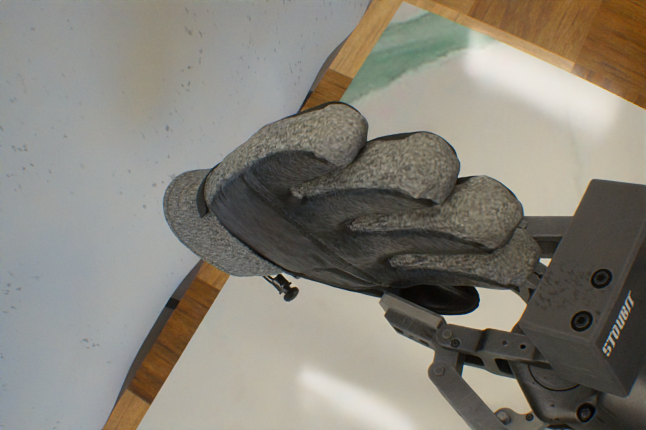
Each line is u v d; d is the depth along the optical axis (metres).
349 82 0.897
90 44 0.471
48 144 0.489
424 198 0.258
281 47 0.757
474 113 0.858
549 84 0.861
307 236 0.350
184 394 0.779
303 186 0.326
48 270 0.564
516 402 0.732
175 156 0.660
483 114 0.857
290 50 0.784
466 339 0.325
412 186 0.254
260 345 0.789
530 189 0.815
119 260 0.670
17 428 0.601
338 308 0.794
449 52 0.893
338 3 0.846
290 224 0.349
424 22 0.914
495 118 0.853
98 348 0.707
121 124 0.555
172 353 0.799
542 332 0.224
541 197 0.810
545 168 0.822
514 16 0.905
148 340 1.681
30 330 0.572
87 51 0.472
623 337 0.221
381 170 0.264
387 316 0.354
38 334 0.586
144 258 0.716
